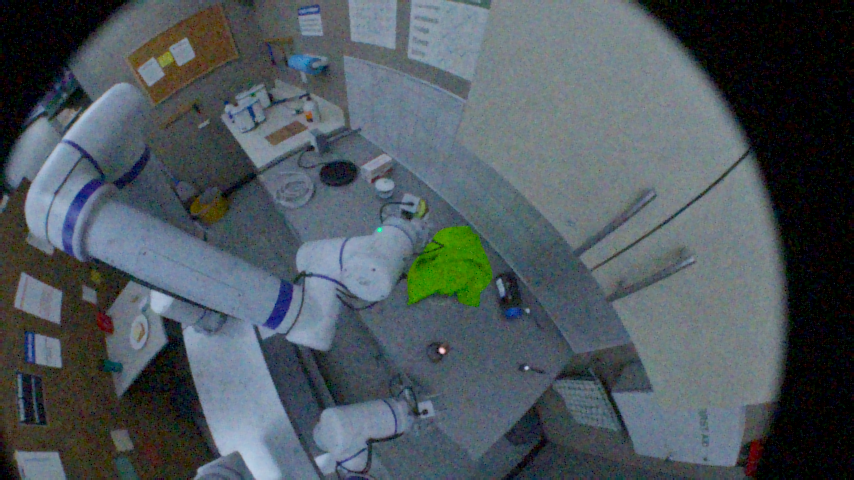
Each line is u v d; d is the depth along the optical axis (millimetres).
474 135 325
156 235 217
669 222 128
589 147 177
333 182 939
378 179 960
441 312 799
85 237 132
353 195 933
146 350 903
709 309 102
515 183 331
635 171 139
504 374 742
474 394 726
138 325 910
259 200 2035
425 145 783
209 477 345
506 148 294
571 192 249
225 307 318
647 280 177
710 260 84
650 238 167
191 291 274
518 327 785
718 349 90
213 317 760
